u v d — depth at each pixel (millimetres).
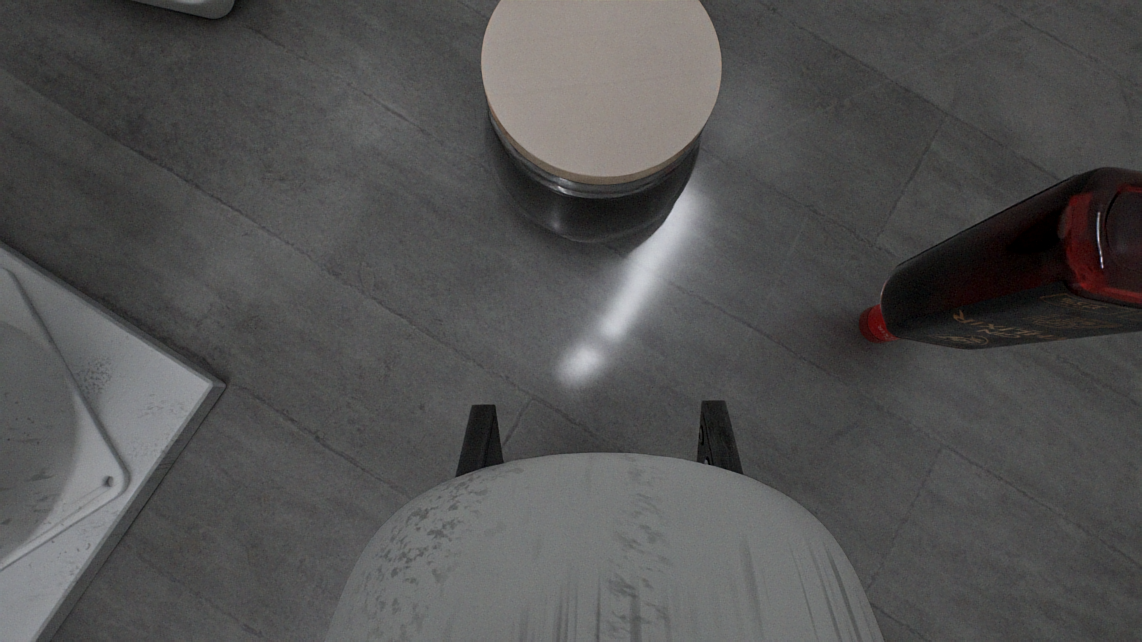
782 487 347
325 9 375
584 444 346
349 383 346
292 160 362
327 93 368
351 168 362
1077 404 358
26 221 352
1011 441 354
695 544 78
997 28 388
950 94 381
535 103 270
